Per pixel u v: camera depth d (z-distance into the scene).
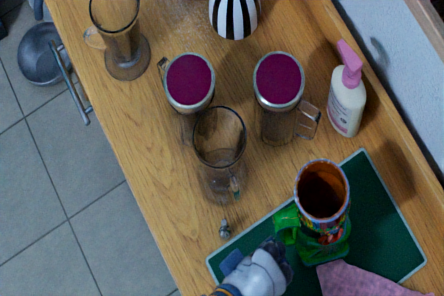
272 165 1.325
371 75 1.291
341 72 1.237
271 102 1.201
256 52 1.389
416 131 1.286
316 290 1.256
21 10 2.414
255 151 1.334
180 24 1.412
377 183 1.305
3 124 2.301
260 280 1.026
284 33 1.398
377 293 1.236
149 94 1.373
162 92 1.373
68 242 2.186
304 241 1.201
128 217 2.201
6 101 2.323
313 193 1.222
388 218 1.286
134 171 1.331
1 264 2.175
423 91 1.195
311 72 1.374
